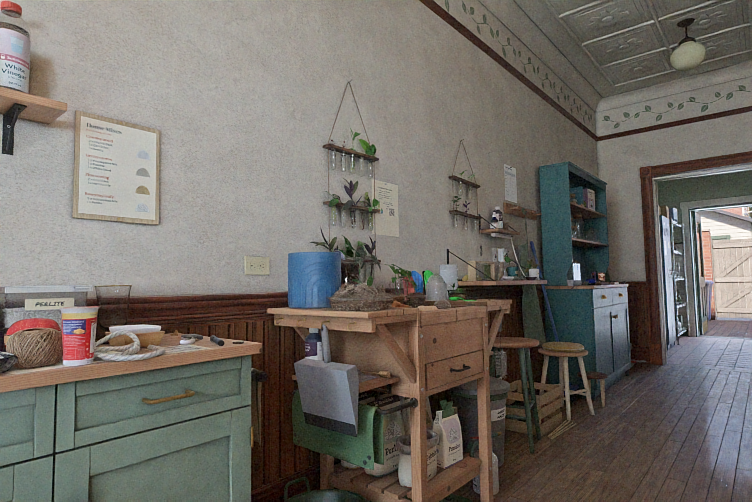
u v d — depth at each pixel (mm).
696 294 7639
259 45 1837
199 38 1638
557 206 3882
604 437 2785
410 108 2619
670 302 6362
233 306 1660
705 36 4117
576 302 3753
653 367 4953
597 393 3790
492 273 2956
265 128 1837
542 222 3959
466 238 3032
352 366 1445
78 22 1346
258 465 1712
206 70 1652
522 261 3571
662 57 4503
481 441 1953
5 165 1197
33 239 1234
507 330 3397
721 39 4175
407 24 2642
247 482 1159
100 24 1391
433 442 1754
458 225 2961
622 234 5393
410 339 1616
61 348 895
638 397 3712
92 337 907
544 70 4346
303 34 2021
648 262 5196
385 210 2394
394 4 2555
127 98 1439
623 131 5431
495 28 3556
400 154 2522
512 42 3796
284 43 1936
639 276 5263
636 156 5332
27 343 849
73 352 882
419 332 1605
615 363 4085
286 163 1909
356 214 2222
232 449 1133
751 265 10126
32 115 1206
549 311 3724
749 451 2530
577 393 3332
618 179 5444
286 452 1812
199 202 1604
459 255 2950
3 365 838
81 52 1347
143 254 1450
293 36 1976
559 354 3185
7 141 1201
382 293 1586
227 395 1139
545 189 3954
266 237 1812
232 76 1734
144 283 1448
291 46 1965
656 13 3754
